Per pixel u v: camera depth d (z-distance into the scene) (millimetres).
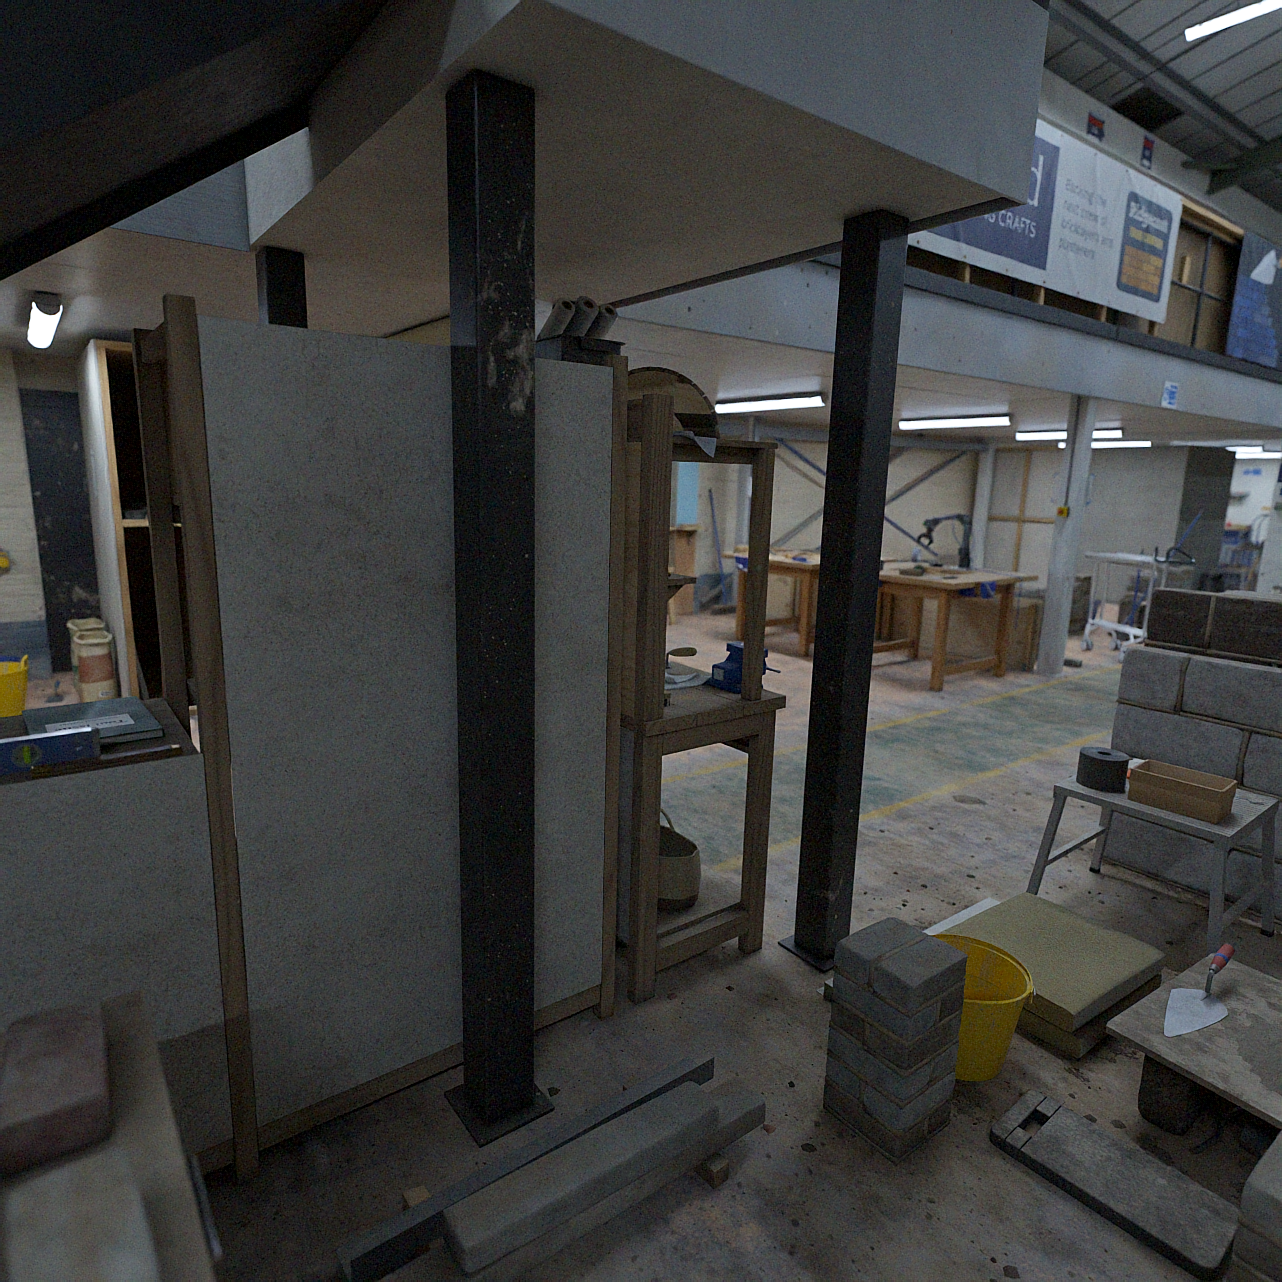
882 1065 1855
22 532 5598
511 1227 1495
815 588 8688
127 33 1133
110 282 3350
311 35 1585
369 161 1950
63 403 5742
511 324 1609
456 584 1759
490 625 1695
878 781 4243
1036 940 2518
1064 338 5839
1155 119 9179
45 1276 727
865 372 2270
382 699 1765
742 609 7807
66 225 1866
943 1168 1851
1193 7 7402
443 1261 1486
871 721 5315
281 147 2331
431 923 1932
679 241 2531
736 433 9131
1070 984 2298
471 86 1496
